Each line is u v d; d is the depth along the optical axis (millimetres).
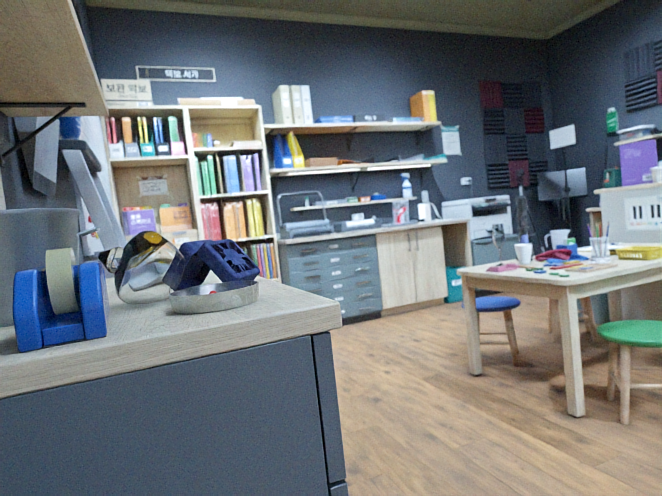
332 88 4241
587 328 2813
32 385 311
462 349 2763
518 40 5102
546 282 1760
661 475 1345
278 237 3954
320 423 400
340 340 3287
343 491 404
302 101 3837
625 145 2705
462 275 2245
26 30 604
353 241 3727
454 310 3860
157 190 3643
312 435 390
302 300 426
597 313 2965
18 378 308
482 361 2509
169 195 3680
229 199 3866
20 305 331
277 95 3856
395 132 4507
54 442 316
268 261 3739
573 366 1728
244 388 367
